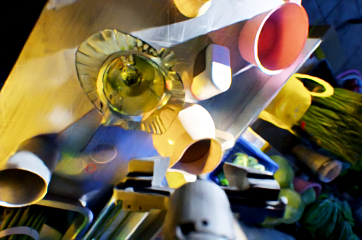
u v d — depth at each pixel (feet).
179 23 1.200
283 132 3.867
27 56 1.010
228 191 0.574
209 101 1.555
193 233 0.347
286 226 3.702
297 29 1.302
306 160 3.740
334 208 3.884
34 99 1.112
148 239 1.900
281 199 0.573
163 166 0.747
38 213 1.394
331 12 4.653
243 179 0.636
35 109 1.137
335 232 3.718
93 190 1.555
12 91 1.057
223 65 1.173
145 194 0.570
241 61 1.488
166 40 1.220
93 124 1.303
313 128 3.351
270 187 0.562
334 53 4.211
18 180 1.128
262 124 3.531
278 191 0.564
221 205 0.453
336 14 4.735
